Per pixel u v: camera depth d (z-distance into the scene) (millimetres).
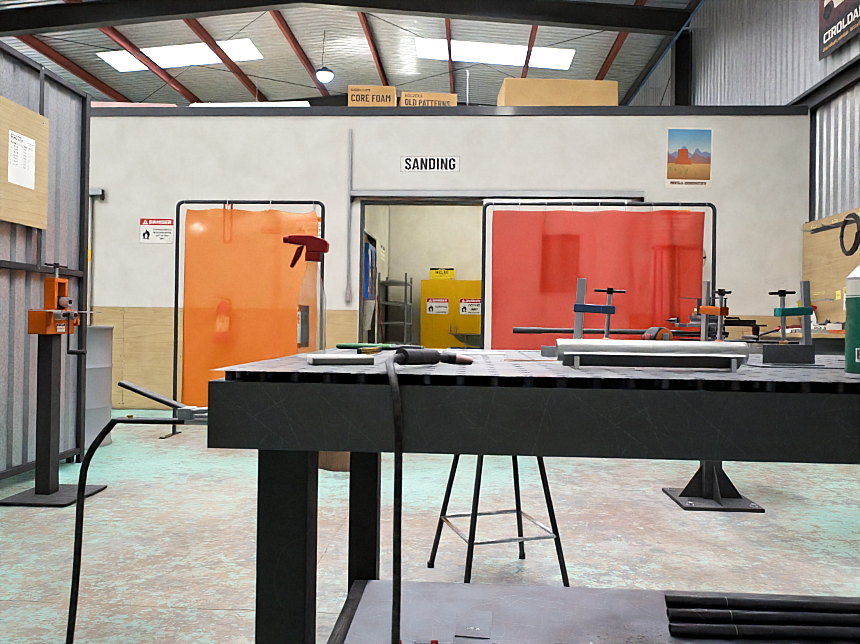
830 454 941
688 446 952
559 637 1513
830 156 6270
